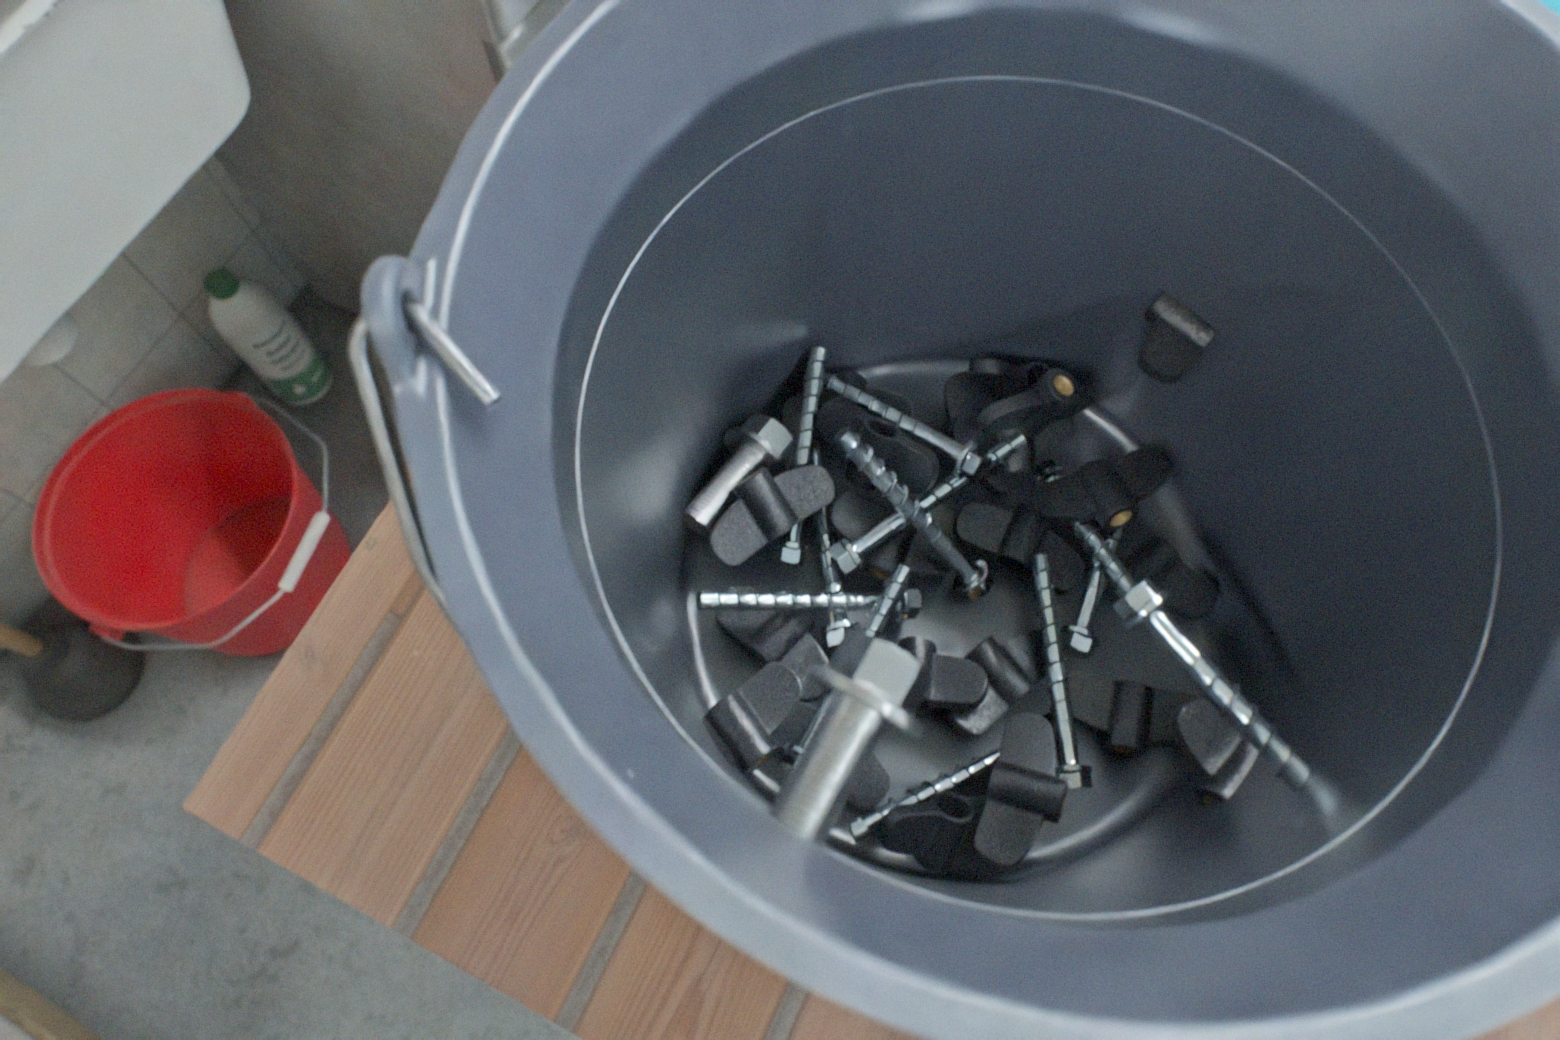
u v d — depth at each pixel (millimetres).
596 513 307
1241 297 374
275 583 1187
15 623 1348
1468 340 297
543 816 412
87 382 1285
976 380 451
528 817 412
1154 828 375
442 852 407
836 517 431
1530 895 194
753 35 305
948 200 394
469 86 851
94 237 756
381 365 1512
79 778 1289
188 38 743
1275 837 283
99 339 1273
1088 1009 182
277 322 1338
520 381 258
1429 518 312
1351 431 349
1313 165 322
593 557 286
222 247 1385
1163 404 438
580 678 218
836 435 401
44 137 675
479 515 222
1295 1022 179
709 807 213
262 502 1426
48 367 1226
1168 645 318
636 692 237
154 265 1299
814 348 444
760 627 420
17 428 1224
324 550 1282
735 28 300
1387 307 323
